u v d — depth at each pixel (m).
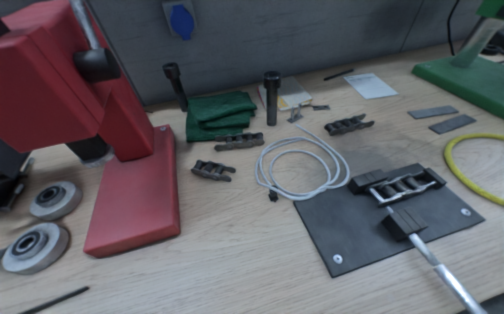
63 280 0.316
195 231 0.355
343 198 0.368
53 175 0.471
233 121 0.527
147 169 0.409
